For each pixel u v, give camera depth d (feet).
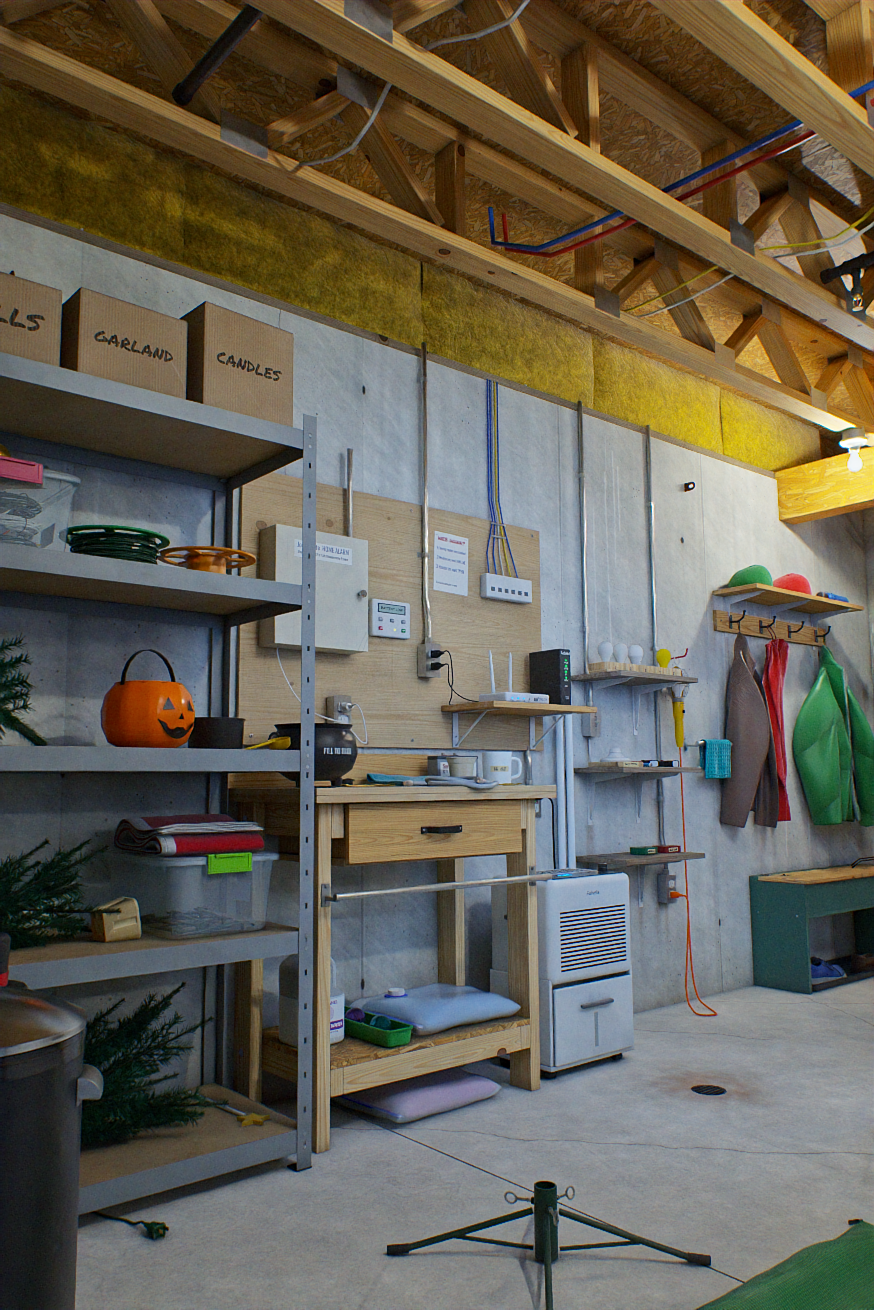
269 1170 7.421
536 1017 9.383
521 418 12.032
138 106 7.121
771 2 7.721
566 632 12.178
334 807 8.156
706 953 13.348
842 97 7.168
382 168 8.793
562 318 12.975
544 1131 8.203
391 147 8.637
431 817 8.722
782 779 14.193
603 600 12.687
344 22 6.348
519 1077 9.380
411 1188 7.073
